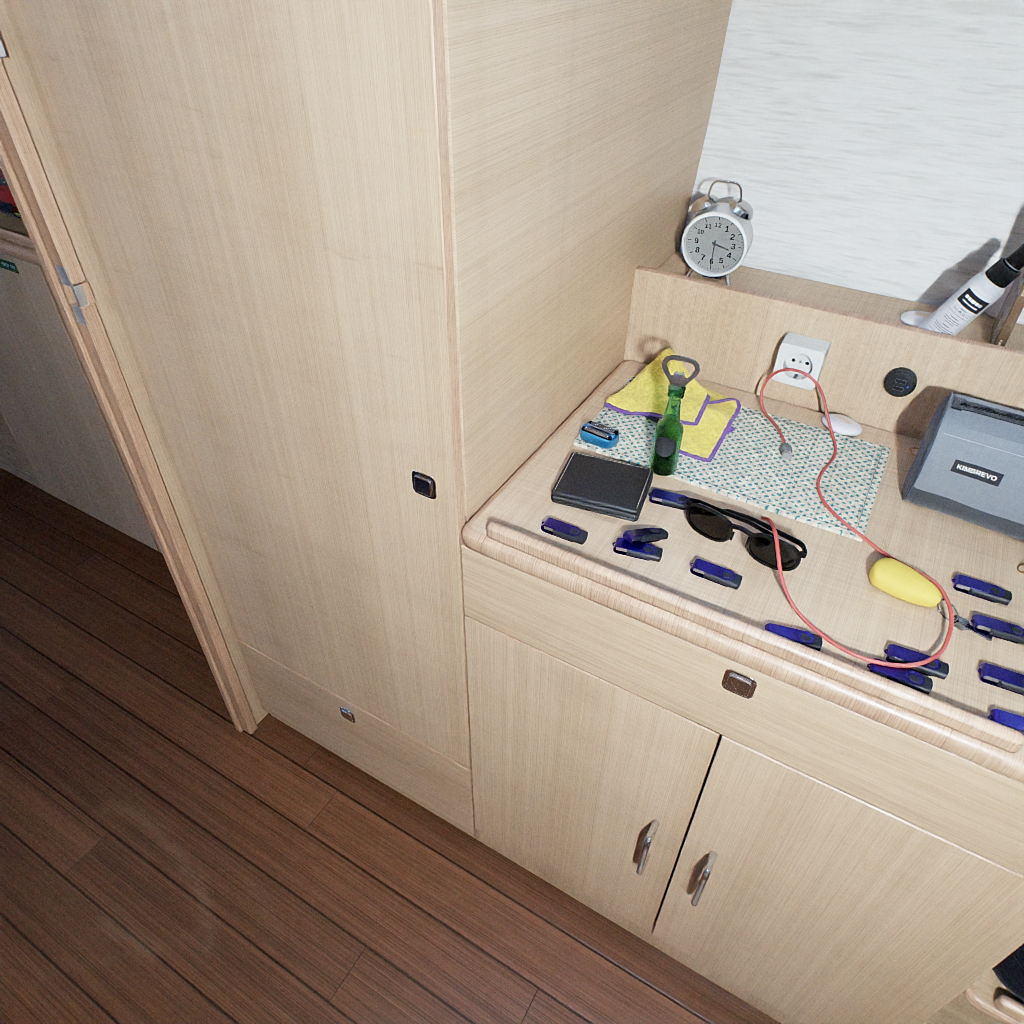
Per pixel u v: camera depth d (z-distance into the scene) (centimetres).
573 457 94.2
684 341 111.8
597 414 104.4
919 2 97.0
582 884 125.4
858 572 81.0
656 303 110.7
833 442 98.9
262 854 140.7
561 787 109.9
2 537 208.8
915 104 102.6
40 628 183.2
